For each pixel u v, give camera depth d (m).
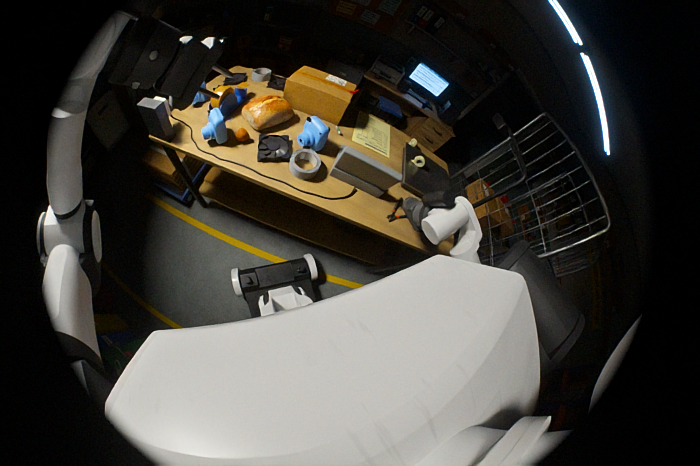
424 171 0.852
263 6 0.936
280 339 0.050
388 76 1.554
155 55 0.051
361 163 0.560
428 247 0.750
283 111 0.614
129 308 0.562
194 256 1.017
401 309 0.065
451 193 0.332
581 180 0.952
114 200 0.700
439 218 0.343
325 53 1.643
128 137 0.859
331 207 0.629
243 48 1.480
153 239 0.877
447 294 0.070
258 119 0.565
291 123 0.695
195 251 1.032
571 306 0.062
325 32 1.448
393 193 0.773
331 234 1.291
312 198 0.612
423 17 0.902
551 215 1.502
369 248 1.372
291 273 1.112
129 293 0.610
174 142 0.452
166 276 0.855
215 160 0.511
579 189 0.912
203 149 0.501
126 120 0.753
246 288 0.953
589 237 0.218
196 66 0.121
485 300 0.061
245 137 0.554
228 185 1.077
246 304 1.073
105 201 0.622
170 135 0.425
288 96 0.668
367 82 1.831
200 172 1.087
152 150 0.725
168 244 0.937
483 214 0.927
